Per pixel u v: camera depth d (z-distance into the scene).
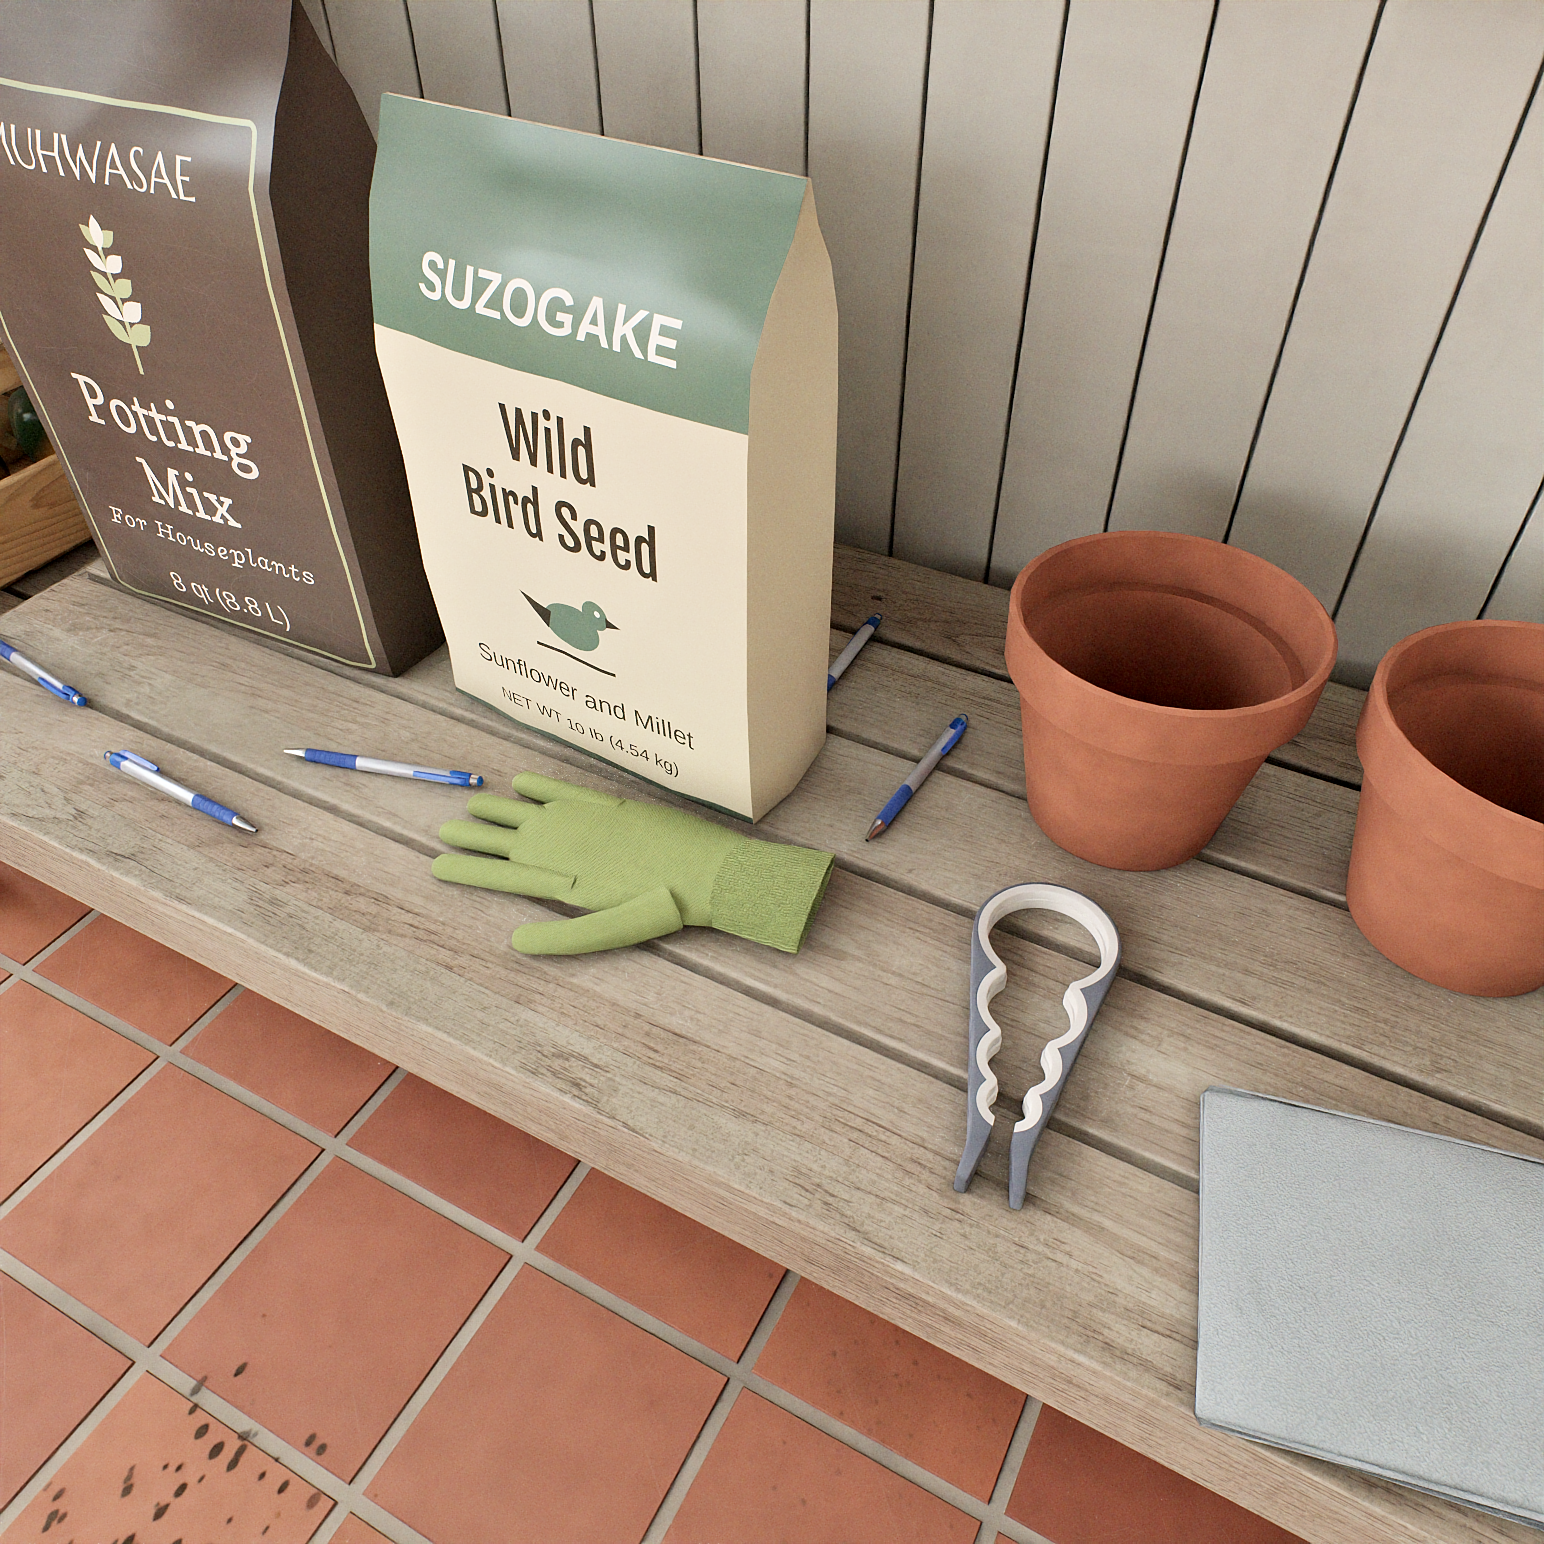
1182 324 0.837
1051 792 0.740
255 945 0.715
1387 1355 0.531
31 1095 0.870
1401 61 0.694
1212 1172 0.597
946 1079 0.659
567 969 0.700
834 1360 0.735
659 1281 0.771
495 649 0.806
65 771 0.823
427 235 0.650
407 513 0.840
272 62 0.649
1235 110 0.747
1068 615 0.771
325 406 0.750
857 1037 0.675
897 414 0.984
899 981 0.693
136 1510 0.678
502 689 0.832
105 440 0.853
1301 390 0.826
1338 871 0.755
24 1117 0.857
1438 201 0.726
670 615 0.690
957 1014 0.677
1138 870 0.753
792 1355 0.738
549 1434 0.706
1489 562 0.835
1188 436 0.881
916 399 0.967
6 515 1.126
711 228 0.574
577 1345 0.742
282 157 0.668
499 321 0.639
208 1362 0.736
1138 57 0.754
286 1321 0.753
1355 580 0.887
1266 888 0.745
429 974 0.697
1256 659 0.746
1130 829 0.720
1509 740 0.718
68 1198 0.813
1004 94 0.803
